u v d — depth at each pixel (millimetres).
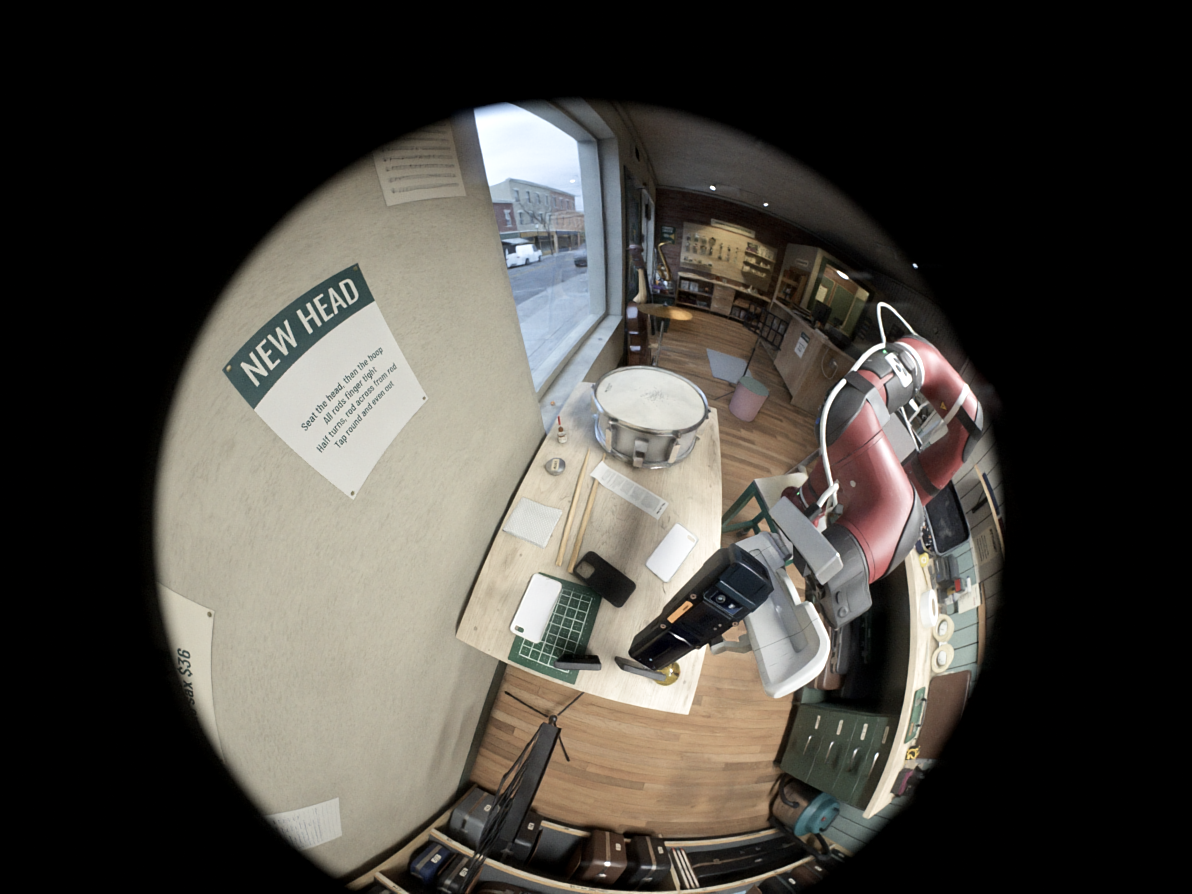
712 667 1058
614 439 691
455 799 672
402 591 432
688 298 3338
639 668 358
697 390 674
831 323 2069
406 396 327
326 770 143
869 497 125
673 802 711
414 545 451
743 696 952
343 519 273
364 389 242
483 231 251
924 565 295
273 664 127
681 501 674
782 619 176
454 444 498
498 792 199
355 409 241
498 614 576
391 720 381
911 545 85
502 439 686
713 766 787
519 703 1063
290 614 177
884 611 636
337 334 155
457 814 495
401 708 424
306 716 158
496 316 450
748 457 1637
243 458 89
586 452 779
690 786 749
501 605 586
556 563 611
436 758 563
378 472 324
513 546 654
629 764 869
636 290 2065
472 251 270
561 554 620
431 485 464
